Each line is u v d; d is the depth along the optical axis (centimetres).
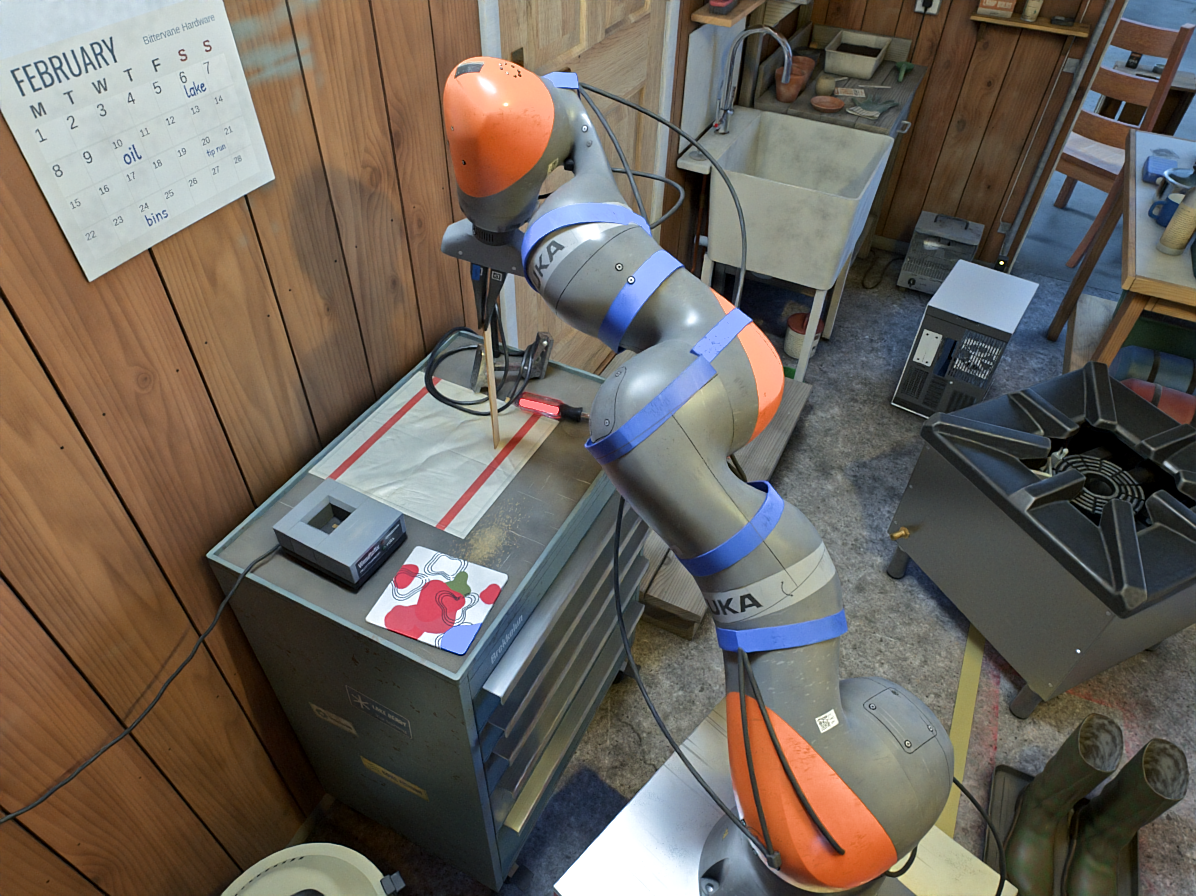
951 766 78.6
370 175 129.2
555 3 163.2
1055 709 212.8
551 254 81.9
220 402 116.0
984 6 303.3
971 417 207.5
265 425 126.1
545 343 149.8
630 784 194.7
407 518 128.0
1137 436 206.3
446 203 150.7
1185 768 163.7
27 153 81.2
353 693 128.1
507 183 91.8
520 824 150.7
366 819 186.8
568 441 142.4
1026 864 177.9
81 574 104.2
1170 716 212.4
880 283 367.9
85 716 112.5
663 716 208.0
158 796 132.1
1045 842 179.1
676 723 206.7
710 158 95.9
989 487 190.8
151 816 132.1
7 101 78.1
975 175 350.9
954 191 359.0
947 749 78.4
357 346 140.6
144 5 87.2
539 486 134.1
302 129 113.2
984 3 302.7
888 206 376.4
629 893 105.8
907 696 81.5
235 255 109.7
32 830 110.7
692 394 74.5
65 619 104.2
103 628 110.3
